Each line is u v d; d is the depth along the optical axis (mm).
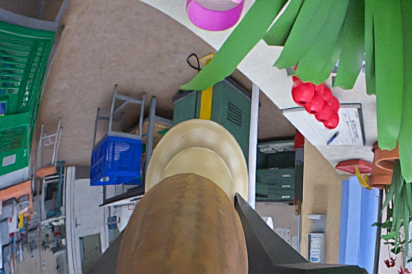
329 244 1559
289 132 3050
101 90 995
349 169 1145
